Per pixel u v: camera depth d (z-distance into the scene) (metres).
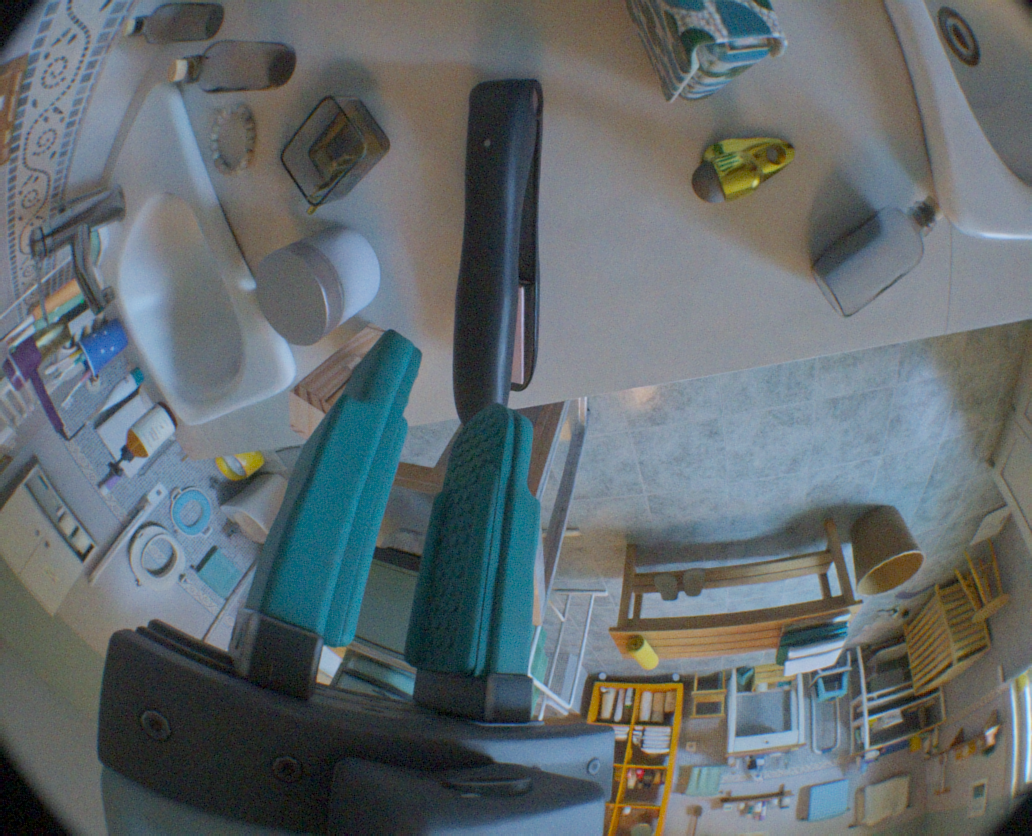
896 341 0.195
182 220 0.357
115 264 0.325
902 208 0.148
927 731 1.044
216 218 0.255
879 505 1.263
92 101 0.128
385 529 0.677
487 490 0.090
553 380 0.289
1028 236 0.091
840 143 0.144
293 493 0.066
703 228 0.202
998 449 0.871
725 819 1.576
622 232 0.216
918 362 0.899
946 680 1.124
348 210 0.246
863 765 1.256
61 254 0.301
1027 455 0.632
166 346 0.453
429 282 0.266
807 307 0.208
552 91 0.176
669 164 0.186
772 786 1.652
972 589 1.218
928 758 0.922
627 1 0.105
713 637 1.279
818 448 1.203
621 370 0.270
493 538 0.083
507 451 0.099
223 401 0.405
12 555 0.515
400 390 0.083
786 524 1.453
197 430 0.523
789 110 0.145
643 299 0.237
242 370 0.356
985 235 0.115
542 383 0.293
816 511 1.371
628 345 0.258
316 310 0.221
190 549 1.821
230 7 0.140
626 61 0.156
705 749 2.232
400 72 0.181
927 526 1.246
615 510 1.632
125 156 0.220
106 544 1.251
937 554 1.326
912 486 1.159
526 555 0.087
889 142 0.129
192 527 1.849
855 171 0.150
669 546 1.698
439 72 0.179
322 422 0.074
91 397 1.319
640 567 1.846
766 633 1.202
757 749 1.820
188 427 0.532
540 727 0.062
